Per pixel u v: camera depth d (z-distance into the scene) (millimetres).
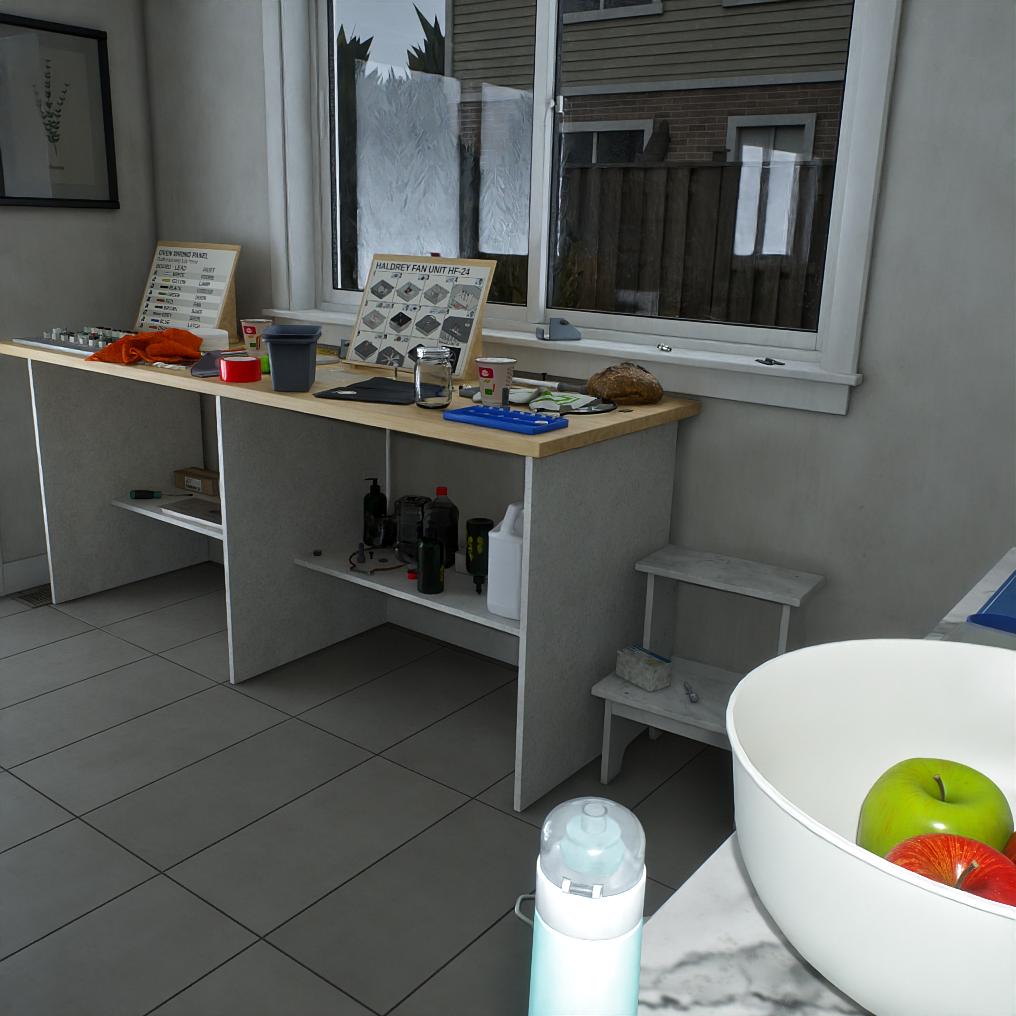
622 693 2301
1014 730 592
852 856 399
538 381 2599
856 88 2125
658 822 2252
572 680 2348
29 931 1855
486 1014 1693
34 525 3501
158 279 3439
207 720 2642
